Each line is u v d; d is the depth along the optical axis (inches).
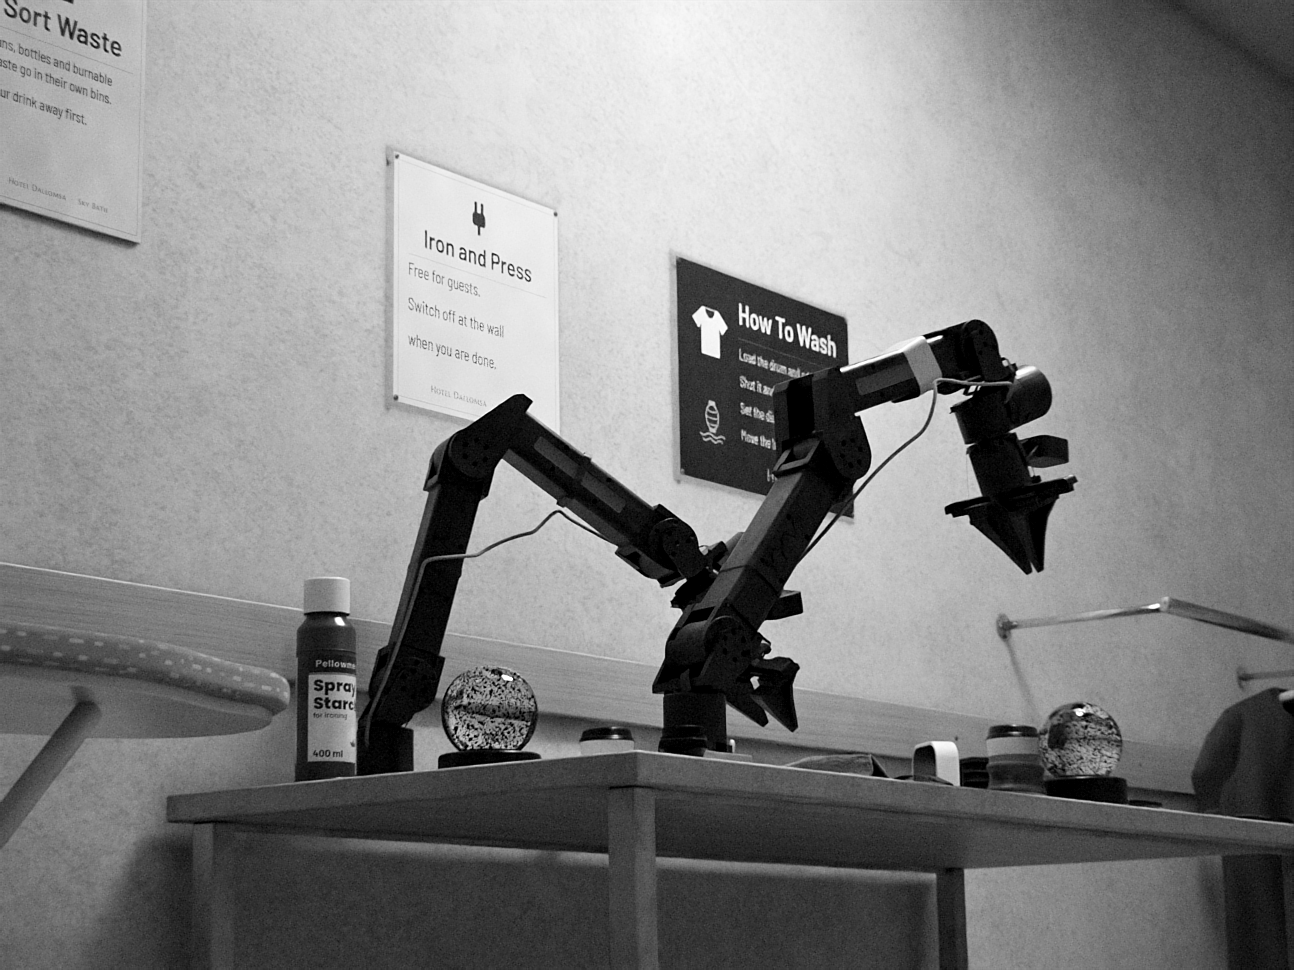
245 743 104.63
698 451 132.92
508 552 119.81
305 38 113.52
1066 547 164.91
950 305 157.11
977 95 163.81
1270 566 190.69
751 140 141.64
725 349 136.25
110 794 98.57
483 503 118.85
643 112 133.67
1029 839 119.68
